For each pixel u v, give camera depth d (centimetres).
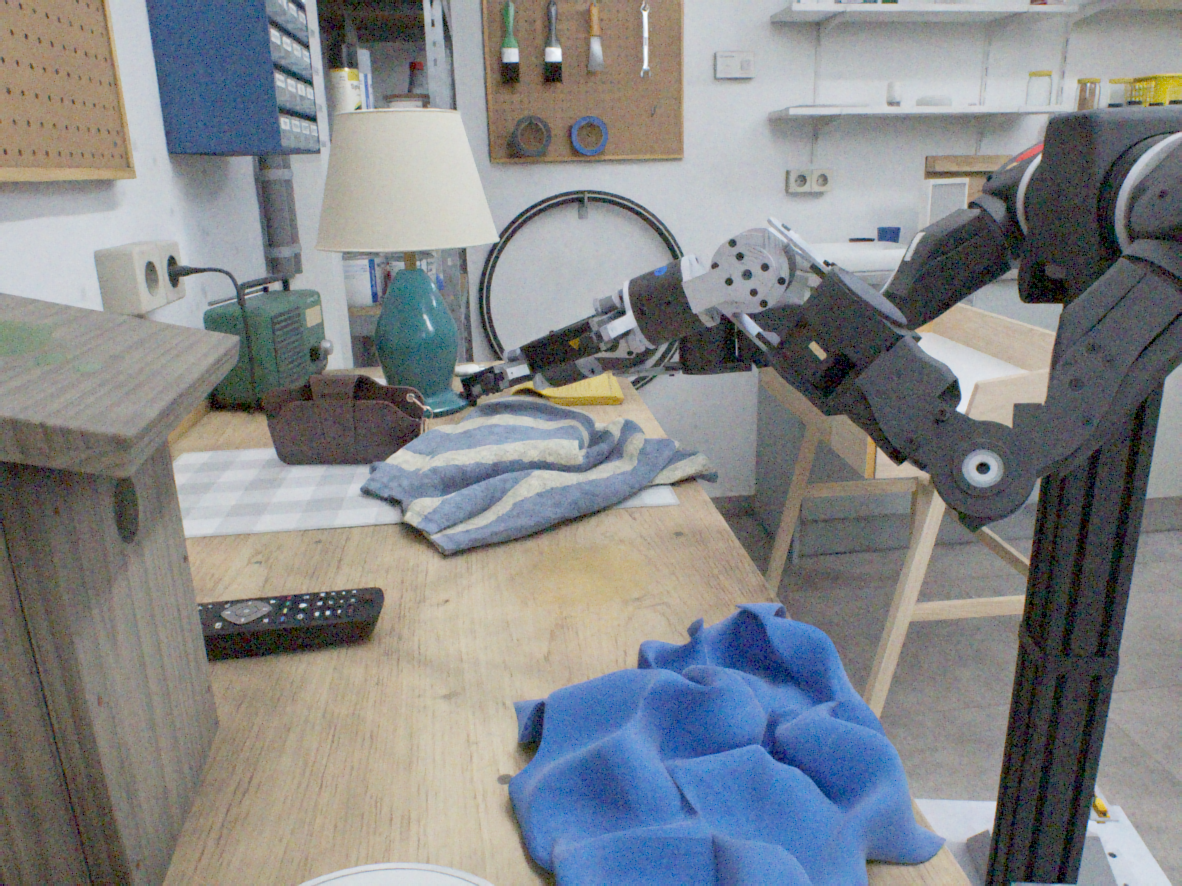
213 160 137.1
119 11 103.4
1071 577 73.9
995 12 256.9
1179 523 292.7
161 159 114.9
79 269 90.1
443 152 103.6
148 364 37.6
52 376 33.0
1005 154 288.2
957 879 38.6
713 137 276.9
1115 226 59.1
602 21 261.2
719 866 37.9
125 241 102.1
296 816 43.6
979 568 270.3
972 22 276.0
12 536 31.0
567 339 69.5
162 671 41.9
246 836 42.3
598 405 118.0
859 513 273.0
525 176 273.6
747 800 41.4
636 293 65.9
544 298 285.2
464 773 46.5
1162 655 219.9
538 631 60.7
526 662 56.9
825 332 58.6
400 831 42.4
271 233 163.4
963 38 277.2
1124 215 57.7
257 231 161.2
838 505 271.3
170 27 112.9
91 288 92.7
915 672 216.3
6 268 76.3
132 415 31.0
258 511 83.5
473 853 41.0
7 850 34.4
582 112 268.0
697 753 44.4
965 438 53.2
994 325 209.2
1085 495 71.7
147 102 111.0
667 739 45.0
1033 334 193.0
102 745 34.1
